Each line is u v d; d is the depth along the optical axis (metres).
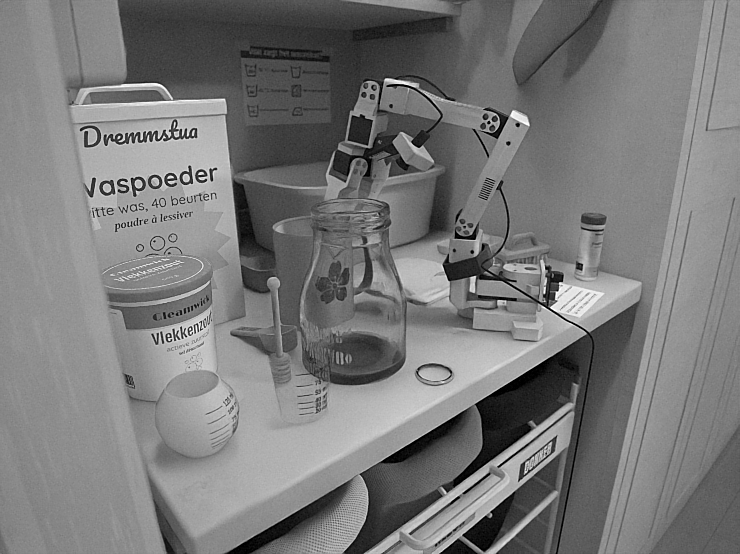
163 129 0.539
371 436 0.432
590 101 0.767
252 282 0.744
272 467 0.396
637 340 0.793
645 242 0.756
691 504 1.461
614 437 0.863
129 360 0.465
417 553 0.653
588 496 0.944
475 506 0.656
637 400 0.839
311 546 0.520
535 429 0.808
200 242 0.600
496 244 0.902
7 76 0.190
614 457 0.872
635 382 0.811
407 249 0.930
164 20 0.848
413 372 0.528
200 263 0.504
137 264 0.505
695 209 0.775
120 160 0.521
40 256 0.215
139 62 0.841
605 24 0.721
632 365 0.809
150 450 0.415
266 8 0.778
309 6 0.770
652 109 0.703
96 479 0.257
